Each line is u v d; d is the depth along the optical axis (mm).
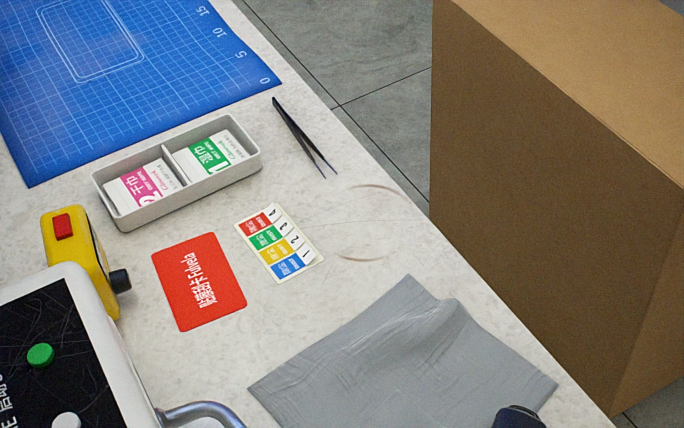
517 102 1301
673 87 1165
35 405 420
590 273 1315
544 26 1288
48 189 698
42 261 642
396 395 535
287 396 542
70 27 862
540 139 1285
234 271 621
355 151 702
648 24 1271
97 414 414
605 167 1160
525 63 1236
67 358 439
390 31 2350
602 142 1143
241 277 616
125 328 592
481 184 1536
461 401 531
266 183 683
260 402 540
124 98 773
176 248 640
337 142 712
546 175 1313
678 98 1148
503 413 502
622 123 1121
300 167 693
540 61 1228
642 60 1212
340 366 549
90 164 716
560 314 1465
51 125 753
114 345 449
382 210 653
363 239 633
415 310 579
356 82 2201
